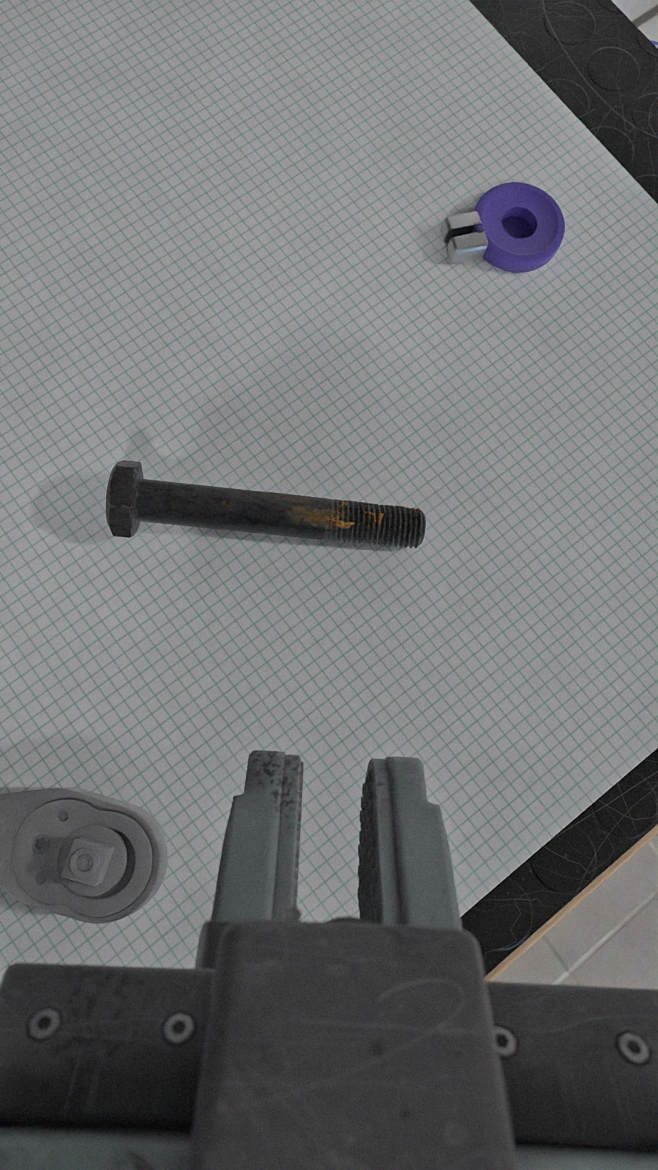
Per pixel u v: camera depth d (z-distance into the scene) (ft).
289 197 1.158
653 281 1.159
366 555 1.039
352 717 0.989
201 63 1.202
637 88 1.238
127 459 1.051
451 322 1.126
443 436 1.085
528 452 1.086
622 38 1.258
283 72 1.207
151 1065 0.343
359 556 1.038
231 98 1.191
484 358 1.115
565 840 0.971
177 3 1.225
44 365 1.075
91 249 1.120
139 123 1.172
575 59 1.244
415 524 0.998
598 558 1.056
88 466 1.046
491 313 1.133
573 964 3.719
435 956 0.314
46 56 1.189
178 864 0.938
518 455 1.084
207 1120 0.262
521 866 0.961
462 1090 0.272
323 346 1.106
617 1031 0.367
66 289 1.103
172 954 0.916
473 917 0.944
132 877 0.862
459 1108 0.267
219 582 1.020
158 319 1.101
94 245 1.122
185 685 0.987
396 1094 0.270
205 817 0.952
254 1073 0.273
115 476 0.952
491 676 1.011
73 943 0.913
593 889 0.970
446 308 1.130
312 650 1.006
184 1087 0.337
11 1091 0.332
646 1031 0.368
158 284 1.113
